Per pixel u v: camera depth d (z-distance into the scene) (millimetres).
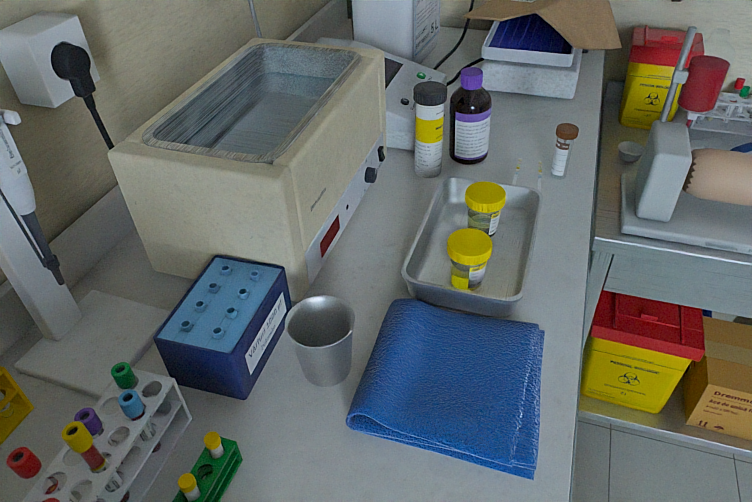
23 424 560
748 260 913
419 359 593
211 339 544
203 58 902
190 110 673
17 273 557
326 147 640
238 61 753
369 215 798
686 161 882
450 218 786
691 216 973
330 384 577
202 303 577
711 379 1186
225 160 574
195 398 577
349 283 697
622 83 1290
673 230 946
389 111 884
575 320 642
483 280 693
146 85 790
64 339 625
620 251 968
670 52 1105
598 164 1149
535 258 722
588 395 1328
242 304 578
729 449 1239
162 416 558
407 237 760
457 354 599
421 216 793
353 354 614
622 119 1230
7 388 551
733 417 1213
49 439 547
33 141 634
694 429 1266
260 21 1045
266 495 500
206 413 564
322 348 531
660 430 1268
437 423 532
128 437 508
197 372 562
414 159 905
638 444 1503
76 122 686
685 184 941
